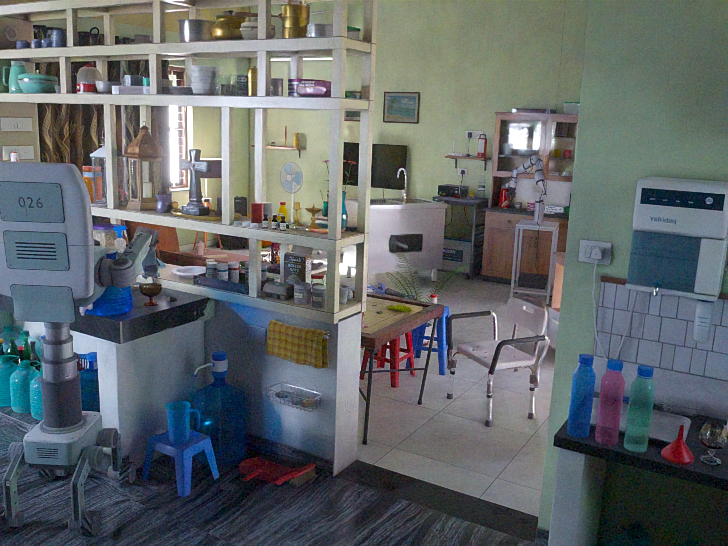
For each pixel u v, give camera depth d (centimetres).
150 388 354.1
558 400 285.6
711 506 261.2
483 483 351.5
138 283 395.7
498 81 799.8
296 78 351.5
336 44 306.8
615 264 265.0
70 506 316.3
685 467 216.3
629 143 255.2
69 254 277.8
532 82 780.1
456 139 837.9
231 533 301.1
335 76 309.7
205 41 344.6
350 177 914.9
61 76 404.0
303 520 313.2
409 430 409.4
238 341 371.6
